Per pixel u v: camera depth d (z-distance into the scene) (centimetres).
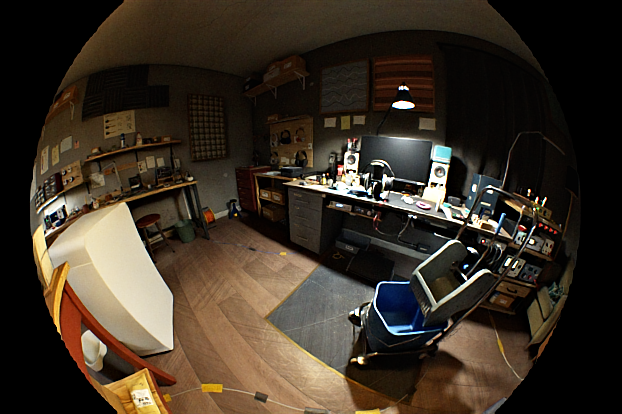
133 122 100.1
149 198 142.0
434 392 30.9
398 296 73.2
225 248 160.9
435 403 24.2
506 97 39.8
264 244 172.2
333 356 65.5
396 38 81.5
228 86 183.2
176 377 38.8
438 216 73.1
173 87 123.2
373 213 100.1
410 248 145.8
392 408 31.8
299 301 103.3
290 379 53.3
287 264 141.8
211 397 36.1
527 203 20.0
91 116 48.4
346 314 92.0
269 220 231.5
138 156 118.7
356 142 135.3
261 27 89.0
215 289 106.8
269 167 240.0
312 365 61.0
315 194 131.2
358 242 176.4
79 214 50.5
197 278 114.6
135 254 57.7
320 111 154.6
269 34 101.8
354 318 88.6
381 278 114.0
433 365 46.5
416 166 101.1
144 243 142.3
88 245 22.5
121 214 51.1
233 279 119.5
